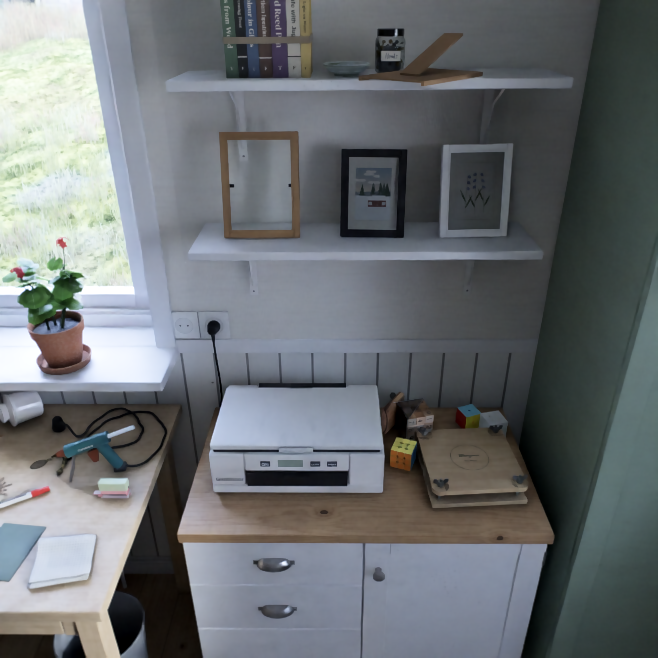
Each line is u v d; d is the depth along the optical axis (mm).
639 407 1203
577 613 1509
